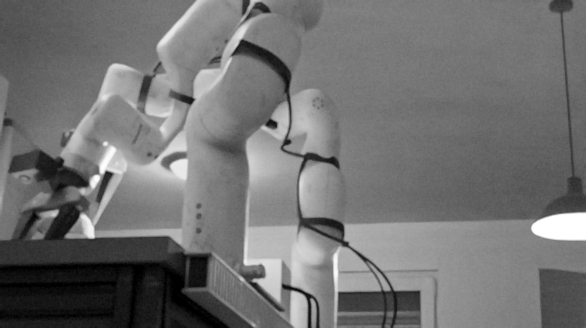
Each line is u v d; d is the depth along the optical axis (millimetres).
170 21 4318
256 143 5591
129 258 1120
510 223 6768
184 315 1190
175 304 1195
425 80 4803
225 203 1572
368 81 4826
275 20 1641
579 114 5133
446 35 4382
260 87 1583
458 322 6237
